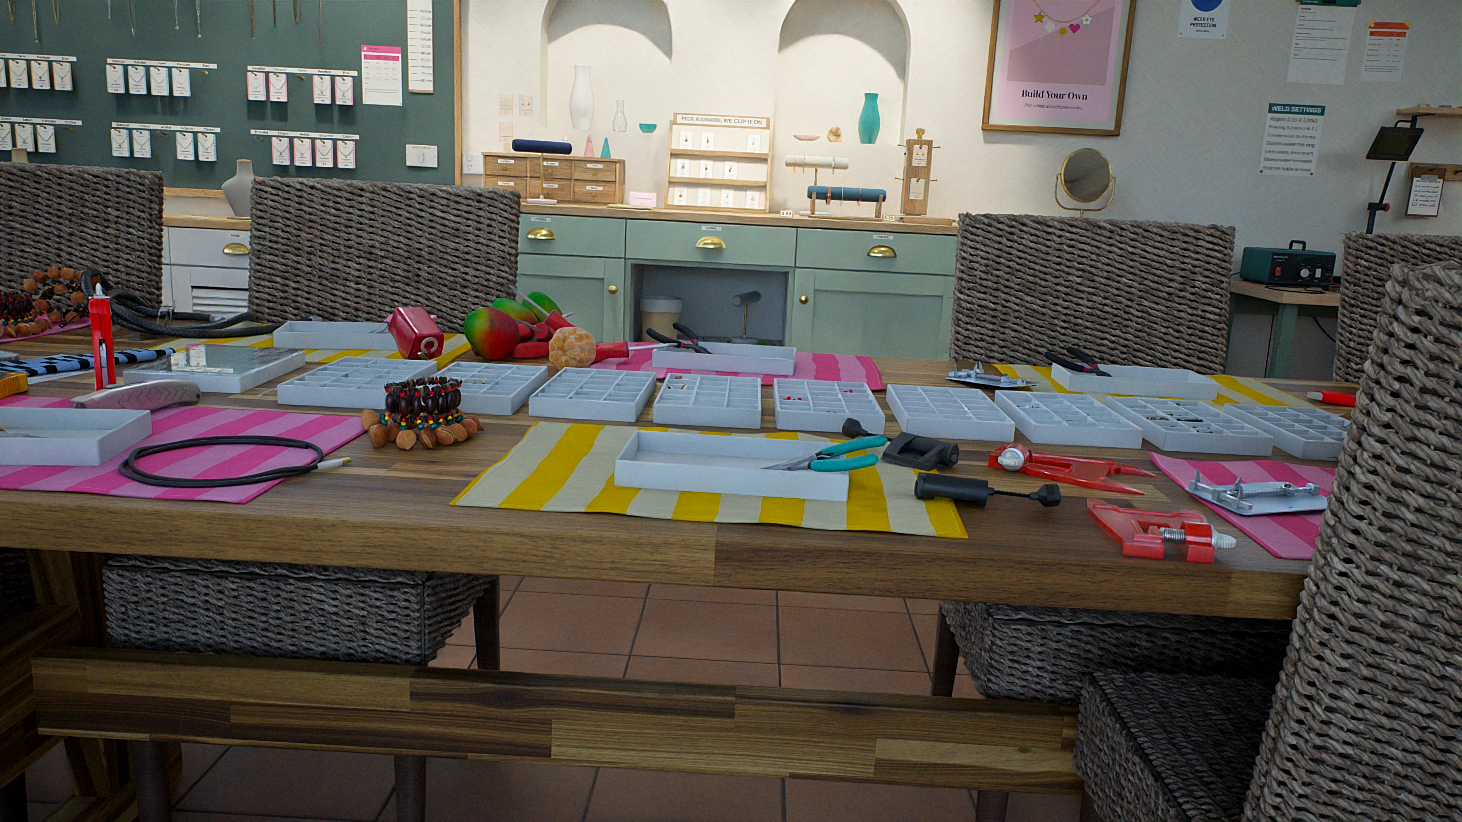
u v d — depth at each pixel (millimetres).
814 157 3987
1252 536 917
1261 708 1224
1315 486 1032
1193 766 1089
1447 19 3916
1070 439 1231
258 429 1109
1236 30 3943
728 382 1397
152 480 902
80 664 1405
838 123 4188
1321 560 781
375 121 4075
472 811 1741
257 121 4087
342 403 1234
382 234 1853
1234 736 1151
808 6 4098
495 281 1833
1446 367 692
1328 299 3554
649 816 1752
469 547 847
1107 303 1827
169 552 855
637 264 3967
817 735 1398
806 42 4126
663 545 842
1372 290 1813
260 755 1874
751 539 849
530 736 1410
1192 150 4039
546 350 1641
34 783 1759
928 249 3702
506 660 2284
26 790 1739
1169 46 3961
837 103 4172
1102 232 1819
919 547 850
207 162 4126
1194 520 943
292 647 1488
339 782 1804
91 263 1867
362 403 1234
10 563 1518
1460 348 688
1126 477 1100
